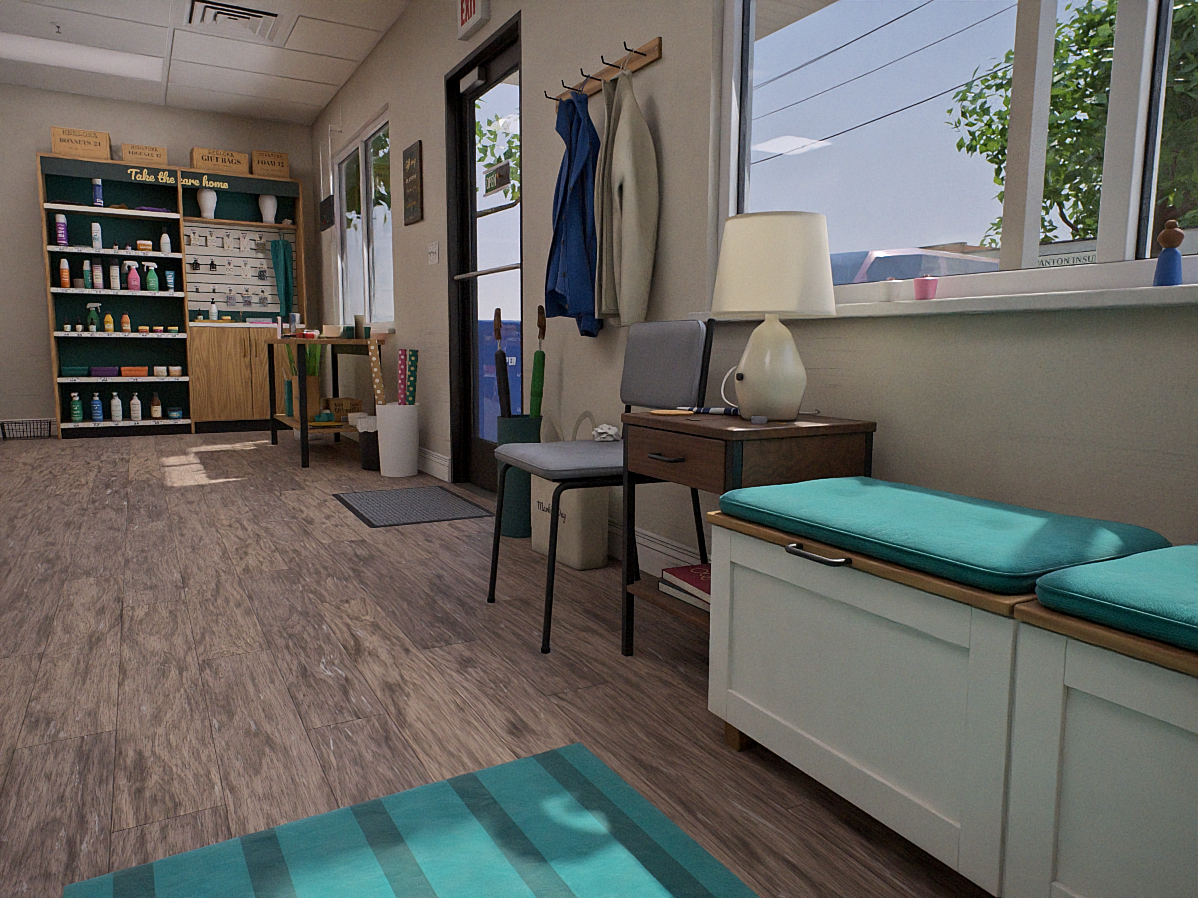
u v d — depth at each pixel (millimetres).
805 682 1317
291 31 5024
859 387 1871
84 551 2936
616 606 2347
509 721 1629
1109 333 1389
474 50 3794
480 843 1225
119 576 2626
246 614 2263
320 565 2763
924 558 1088
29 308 6359
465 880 1142
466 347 4297
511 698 1734
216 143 6850
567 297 2733
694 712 1674
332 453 5566
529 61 3292
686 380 2115
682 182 2428
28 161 6265
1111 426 1394
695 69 2346
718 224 2342
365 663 1920
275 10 4725
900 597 1130
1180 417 1303
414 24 4536
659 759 1484
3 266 6257
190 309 6851
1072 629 910
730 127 2276
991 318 1576
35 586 2518
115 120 6500
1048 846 963
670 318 2517
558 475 1959
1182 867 849
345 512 3629
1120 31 1385
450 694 1753
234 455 5438
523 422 3118
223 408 6760
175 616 2246
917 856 1212
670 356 2191
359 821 1281
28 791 1378
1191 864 841
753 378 1707
